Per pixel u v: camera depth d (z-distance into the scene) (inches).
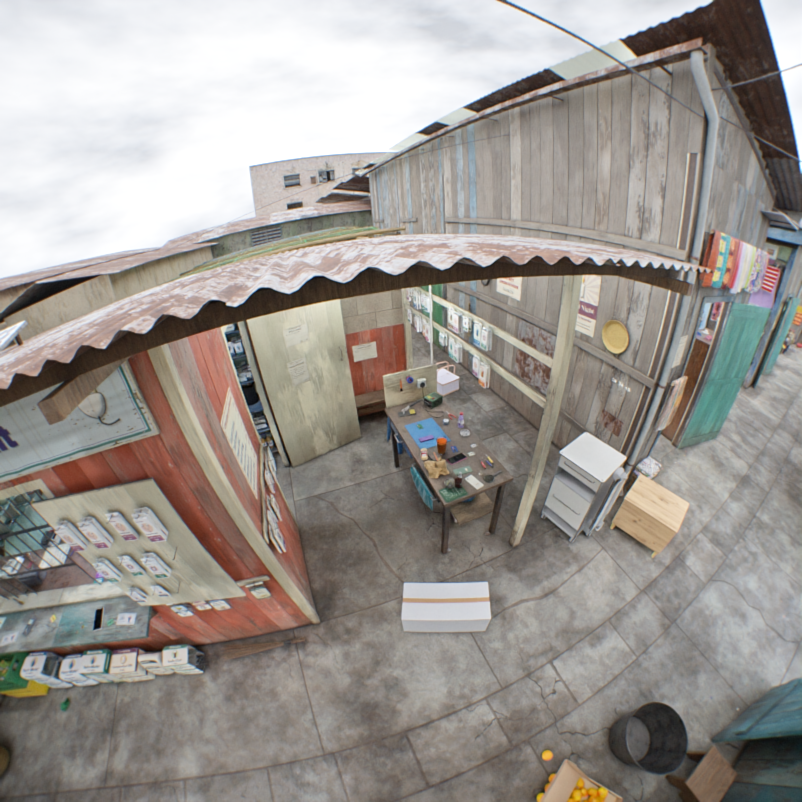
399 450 149.95
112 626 44.99
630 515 94.80
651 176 62.95
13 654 44.10
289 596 72.19
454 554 105.04
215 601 59.24
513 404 174.58
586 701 56.86
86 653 53.10
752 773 25.80
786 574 65.30
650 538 89.15
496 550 104.71
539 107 86.30
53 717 41.11
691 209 56.48
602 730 49.04
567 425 136.07
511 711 58.99
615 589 84.02
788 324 166.76
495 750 50.62
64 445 32.17
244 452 68.75
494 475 93.99
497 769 46.38
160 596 48.55
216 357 62.73
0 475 27.92
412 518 119.60
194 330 19.97
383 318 158.10
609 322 98.56
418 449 106.65
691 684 50.99
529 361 151.26
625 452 105.93
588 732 49.62
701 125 42.84
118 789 32.97
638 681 57.18
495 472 95.47
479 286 174.26
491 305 168.80
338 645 78.80
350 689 67.28
